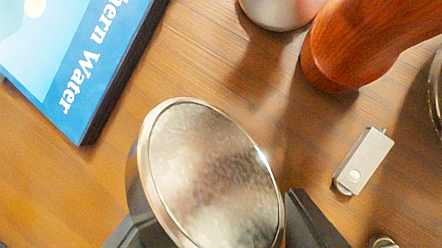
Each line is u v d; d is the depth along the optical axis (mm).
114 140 150
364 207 118
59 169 161
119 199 151
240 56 130
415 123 112
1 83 170
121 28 131
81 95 138
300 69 123
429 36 54
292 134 125
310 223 67
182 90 138
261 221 89
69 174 159
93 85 136
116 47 132
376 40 63
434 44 109
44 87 144
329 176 122
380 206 117
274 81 126
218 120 112
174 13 137
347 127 119
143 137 76
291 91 124
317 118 122
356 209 119
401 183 114
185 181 77
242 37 129
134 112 146
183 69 138
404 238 115
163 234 64
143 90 144
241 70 130
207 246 67
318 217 68
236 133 116
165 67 140
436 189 111
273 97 126
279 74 125
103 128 152
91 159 155
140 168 69
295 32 123
